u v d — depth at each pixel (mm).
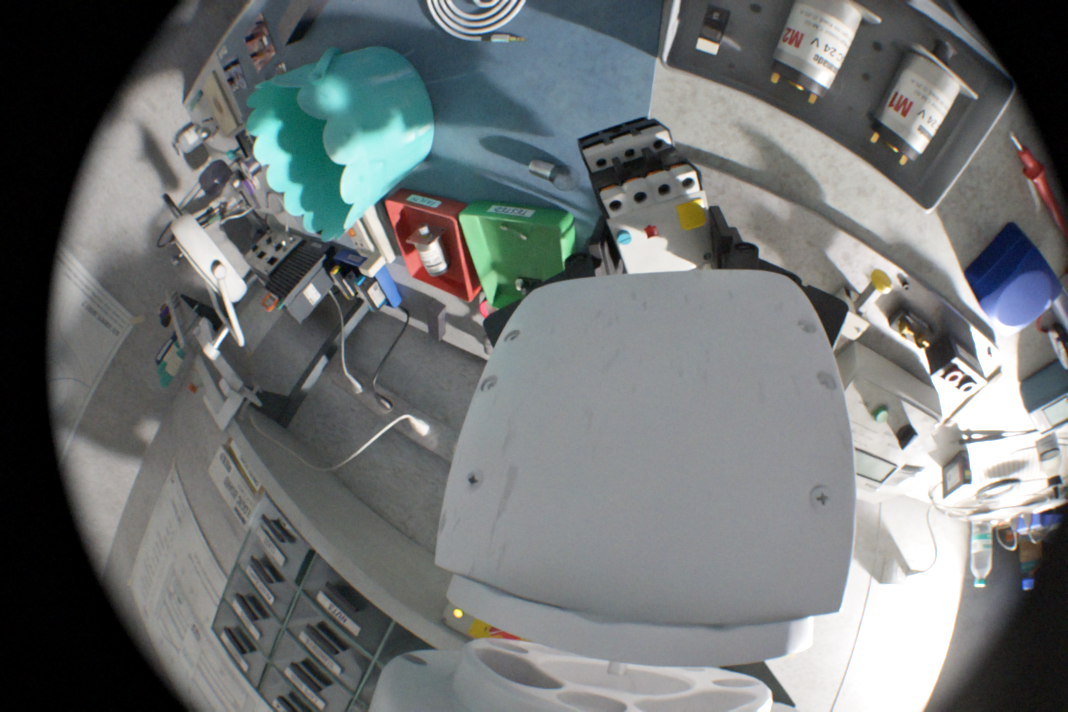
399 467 569
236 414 332
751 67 120
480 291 463
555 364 78
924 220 119
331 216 281
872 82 82
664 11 114
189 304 577
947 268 125
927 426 186
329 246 556
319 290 561
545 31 149
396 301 594
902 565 358
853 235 164
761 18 91
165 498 395
